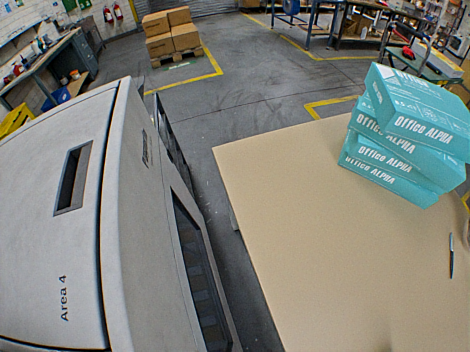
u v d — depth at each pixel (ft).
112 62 9.673
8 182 0.824
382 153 1.214
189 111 6.067
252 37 9.655
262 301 3.111
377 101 1.112
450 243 1.075
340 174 1.567
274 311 1.058
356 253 1.201
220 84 6.846
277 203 1.469
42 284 0.513
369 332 0.889
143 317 0.573
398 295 0.983
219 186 4.481
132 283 0.607
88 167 0.819
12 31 3.922
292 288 1.128
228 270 3.466
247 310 3.041
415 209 1.313
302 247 1.271
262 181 1.583
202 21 12.606
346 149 1.466
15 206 0.720
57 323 0.438
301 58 7.896
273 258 1.248
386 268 1.106
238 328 2.872
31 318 0.428
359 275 1.114
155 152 1.576
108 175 0.782
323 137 1.808
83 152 0.879
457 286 0.874
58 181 0.788
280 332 0.981
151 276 0.782
